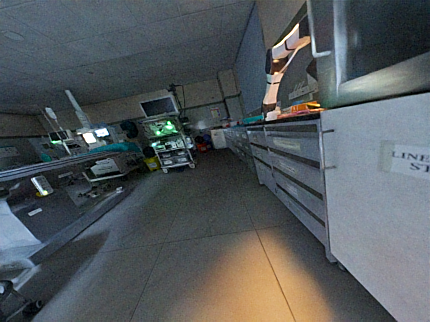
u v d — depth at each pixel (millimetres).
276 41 1698
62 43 2020
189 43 2552
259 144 1074
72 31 1857
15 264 891
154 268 750
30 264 892
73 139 2712
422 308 296
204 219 1088
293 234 800
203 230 969
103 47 2250
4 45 1875
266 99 857
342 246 488
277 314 487
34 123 4741
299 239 761
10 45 1892
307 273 593
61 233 1092
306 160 539
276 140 747
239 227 933
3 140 3923
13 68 2343
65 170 1209
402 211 276
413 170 240
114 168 2711
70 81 3082
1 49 1929
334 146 388
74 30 1847
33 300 700
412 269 291
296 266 629
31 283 801
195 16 1986
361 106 289
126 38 2152
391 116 247
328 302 493
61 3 1494
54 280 793
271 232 843
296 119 484
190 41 2502
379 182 301
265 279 600
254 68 2397
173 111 2638
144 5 1688
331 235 531
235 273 648
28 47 1979
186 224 1068
